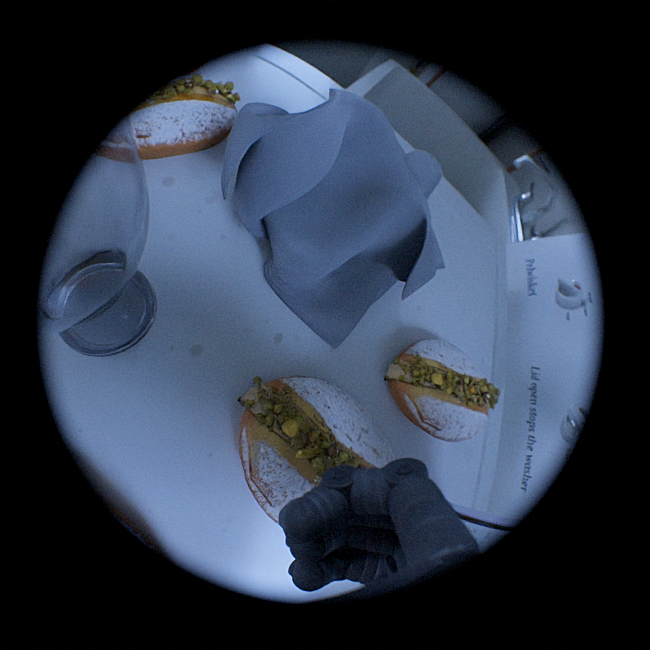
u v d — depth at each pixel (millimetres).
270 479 105
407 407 161
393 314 202
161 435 111
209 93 140
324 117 87
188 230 143
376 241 141
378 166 142
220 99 147
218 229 152
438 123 679
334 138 99
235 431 127
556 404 215
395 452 169
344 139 133
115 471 97
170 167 147
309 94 236
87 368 103
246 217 128
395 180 141
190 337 129
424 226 137
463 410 165
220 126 147
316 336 164
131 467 101
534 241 336
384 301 201
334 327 156
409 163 201
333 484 61
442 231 275
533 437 213
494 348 271
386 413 174
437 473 182
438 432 163
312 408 120
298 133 85
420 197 136
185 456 113
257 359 143
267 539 118
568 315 252
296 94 226
